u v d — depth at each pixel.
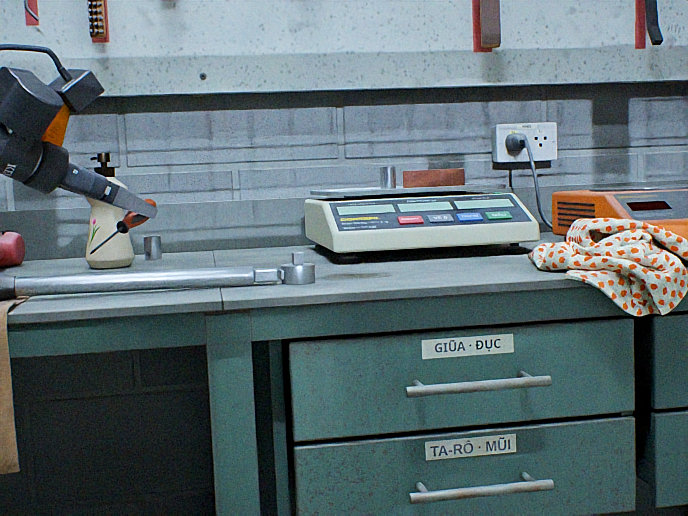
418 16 1.608
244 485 1.009
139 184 1.616
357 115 1.667
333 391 1.015
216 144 1.632
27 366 1.611
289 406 1.527
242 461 1.007
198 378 1.663
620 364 1.069
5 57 1.501
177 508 1.678
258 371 1.292
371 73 1.603
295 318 1.003
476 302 1.036
